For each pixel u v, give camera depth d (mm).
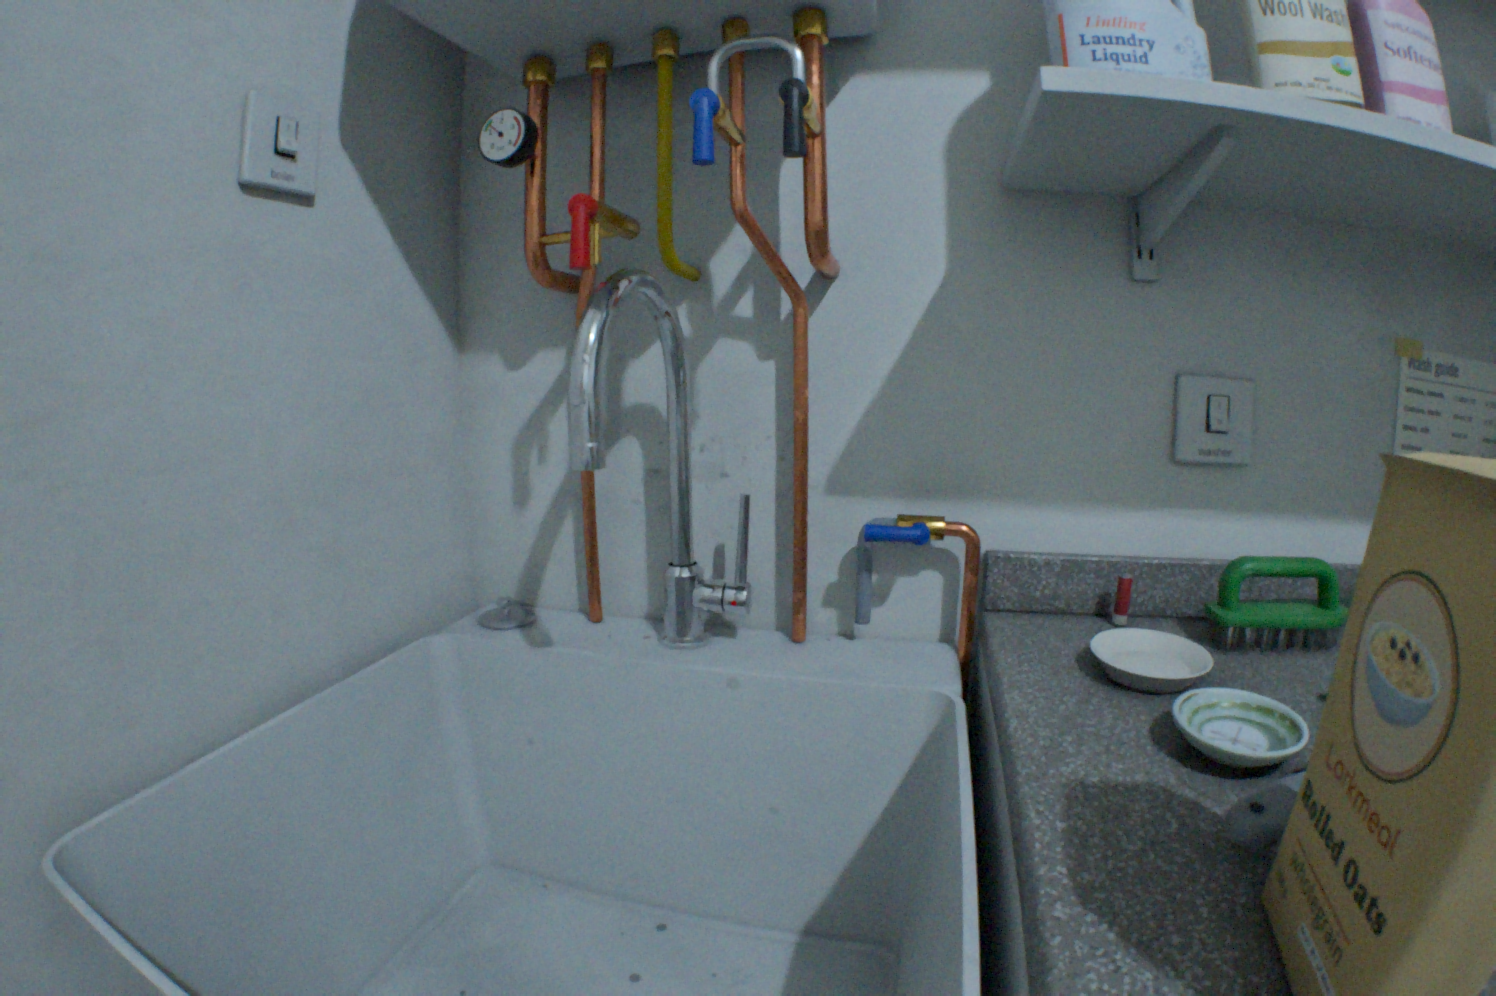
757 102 621
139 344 372
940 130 582
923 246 611
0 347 263
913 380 640
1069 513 623
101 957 253
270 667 511
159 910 337
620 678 651
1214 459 562
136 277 360
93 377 338
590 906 688
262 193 461
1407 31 308
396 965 562
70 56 257
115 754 352
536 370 744
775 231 645
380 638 656
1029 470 626
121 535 369
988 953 351
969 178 585
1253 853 259
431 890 646
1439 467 143
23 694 284
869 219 619
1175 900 242
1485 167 253
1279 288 519
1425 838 122
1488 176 263
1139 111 347
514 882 718
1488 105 343
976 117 570
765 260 594
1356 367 507
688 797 651
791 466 689
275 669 517
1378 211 411
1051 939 235
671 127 565
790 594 716
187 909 361
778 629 728
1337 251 490
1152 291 559
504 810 721
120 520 368
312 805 508
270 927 434
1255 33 354
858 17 515
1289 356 529
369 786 581
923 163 594
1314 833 190
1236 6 461
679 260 611
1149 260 543
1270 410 545
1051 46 421
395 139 607
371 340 622
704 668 626
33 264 277
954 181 590
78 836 290
